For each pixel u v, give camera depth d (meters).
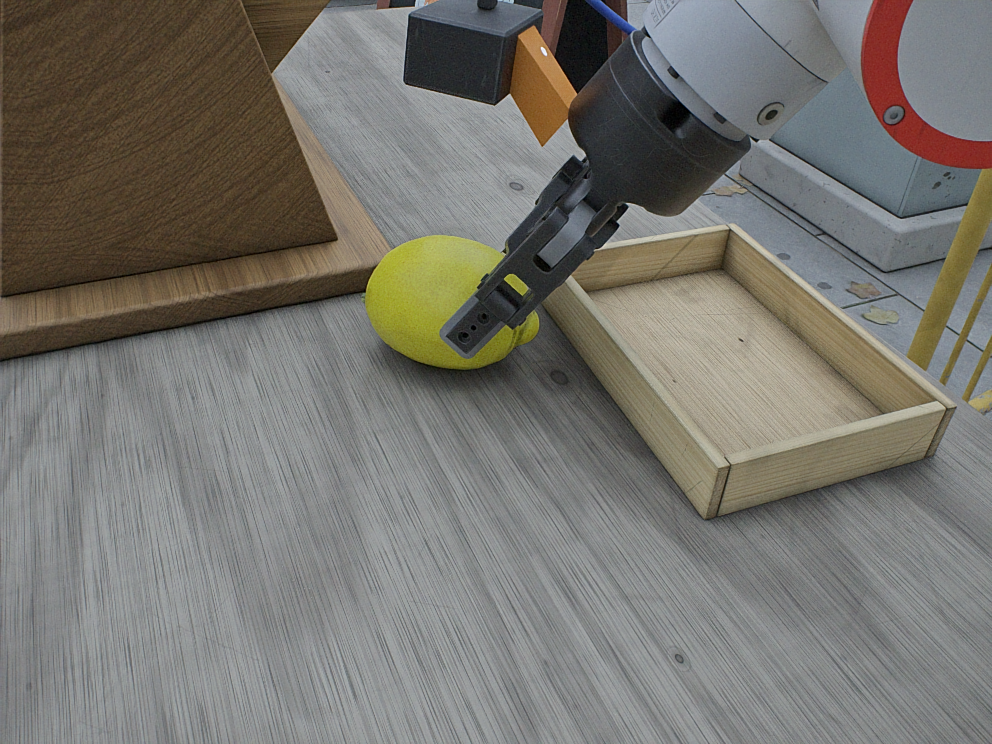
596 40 1.963
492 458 0.436
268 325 0.520
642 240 0.551
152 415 0.451
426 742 0.315
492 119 0.796
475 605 0.364
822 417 0.464
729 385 0.483
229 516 0.398
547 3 1.727
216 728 0.316
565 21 1.999
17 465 0.418
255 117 0.497
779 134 2.411
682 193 0.388
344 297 0.548
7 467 0.417
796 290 0.519
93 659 0.336
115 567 0.372
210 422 0.449
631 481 0.427
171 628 0.349
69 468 0.418
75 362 0.484
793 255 2.170
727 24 0.338
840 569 0.387
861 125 2.139
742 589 0.376
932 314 1.164
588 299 0.493
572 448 0.444
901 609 0.371
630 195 0.385
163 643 0.343
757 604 0.370
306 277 0.530
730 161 0.382
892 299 2.023
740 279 0.570
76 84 0.449
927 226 2.075
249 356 0.495
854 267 2.134
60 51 0.437
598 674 0.340
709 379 0.487
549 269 0.382
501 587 0.372
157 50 0.456
